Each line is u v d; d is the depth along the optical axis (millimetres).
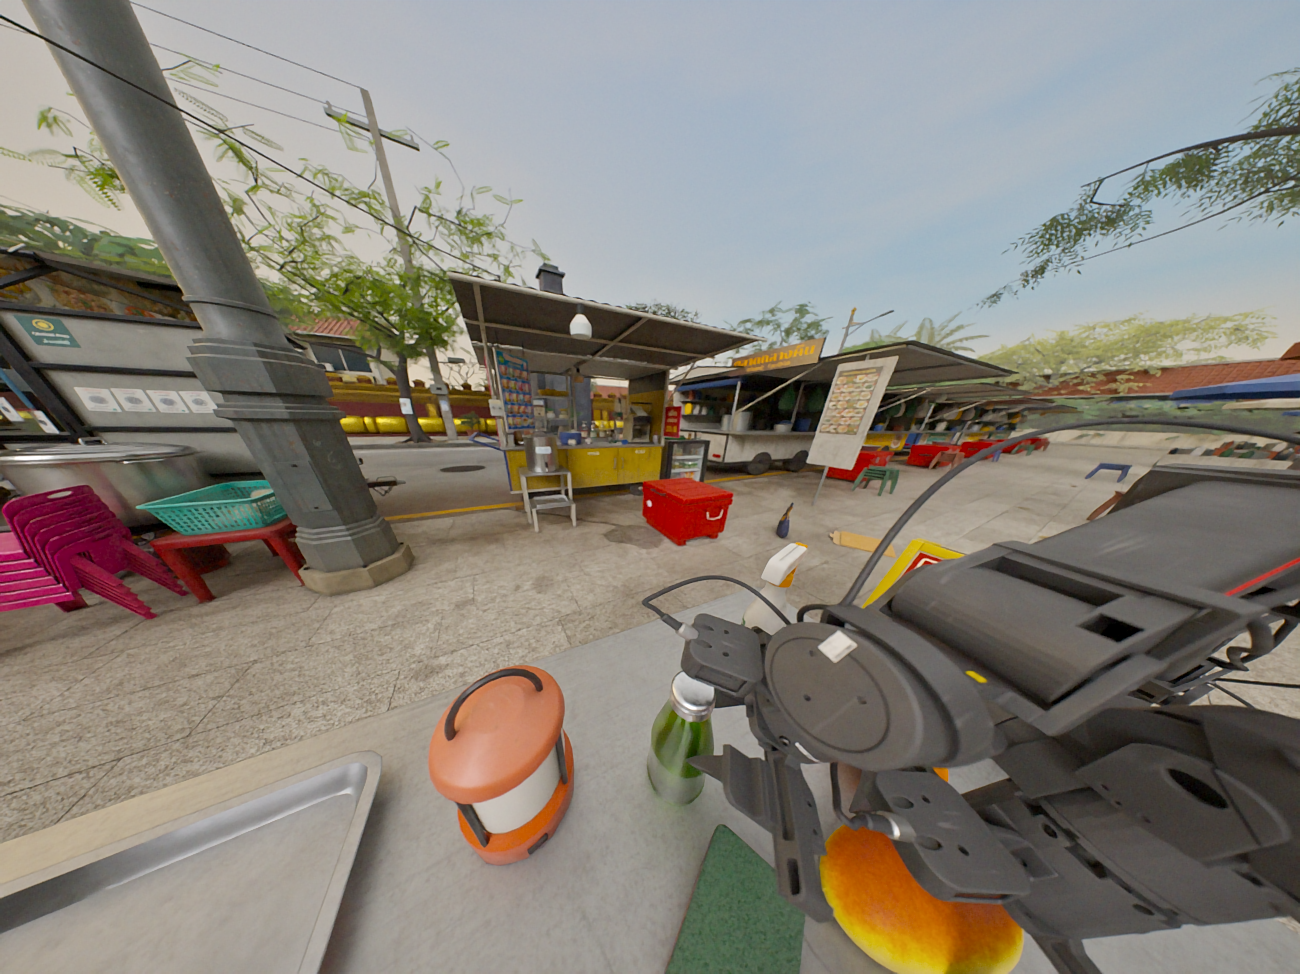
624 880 210
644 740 301
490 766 170
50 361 1326
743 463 4397
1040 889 145
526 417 2129
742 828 238
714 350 2161
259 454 1159
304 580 1413
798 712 123
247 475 1738
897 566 861
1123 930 132
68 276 1501
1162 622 106
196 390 1532
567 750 256
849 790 264
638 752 290
